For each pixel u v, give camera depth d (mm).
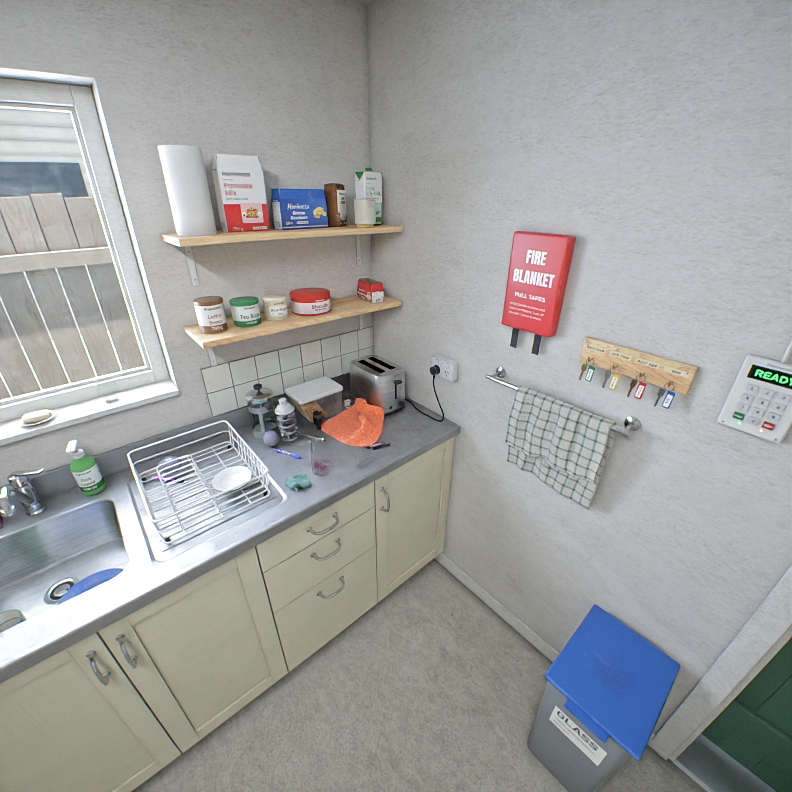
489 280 1262
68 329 2274
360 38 1315
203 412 1435
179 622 1017
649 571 1133
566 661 1112
